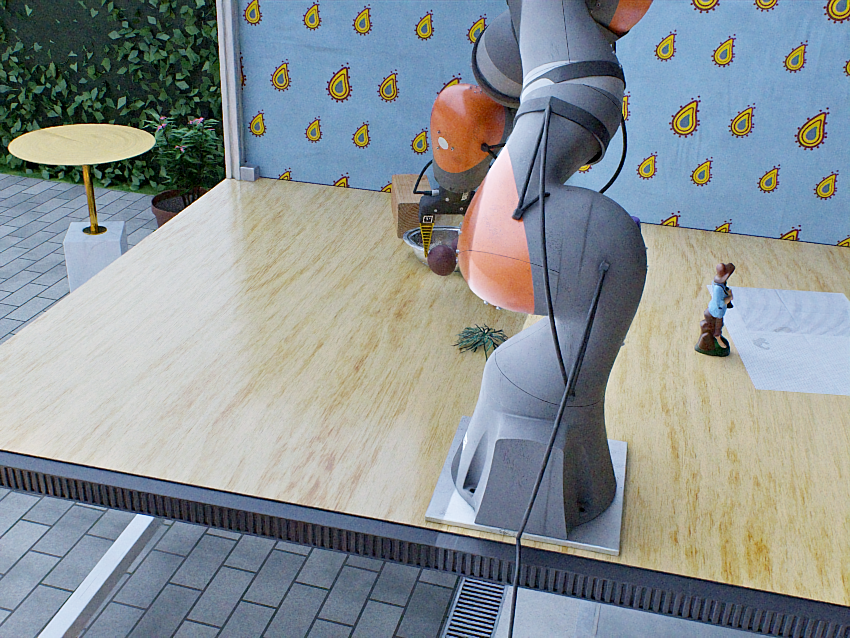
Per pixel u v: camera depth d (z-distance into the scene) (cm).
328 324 183.3
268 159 255.1
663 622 236.6
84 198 481.6
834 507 138.9
